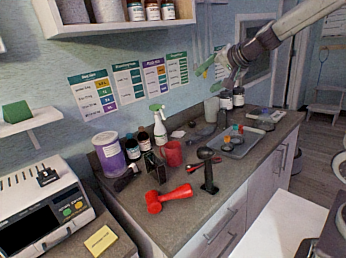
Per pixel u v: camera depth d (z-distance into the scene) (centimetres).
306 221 61.6
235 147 95.3
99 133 85.7
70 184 57.5
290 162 136.8
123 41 87.9
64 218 58.5
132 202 70.9
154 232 58.6
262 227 61.6
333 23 268.2
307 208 65.8
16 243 51.0
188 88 125.3
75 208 60.1
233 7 136.9
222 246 85.6
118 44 86.7
